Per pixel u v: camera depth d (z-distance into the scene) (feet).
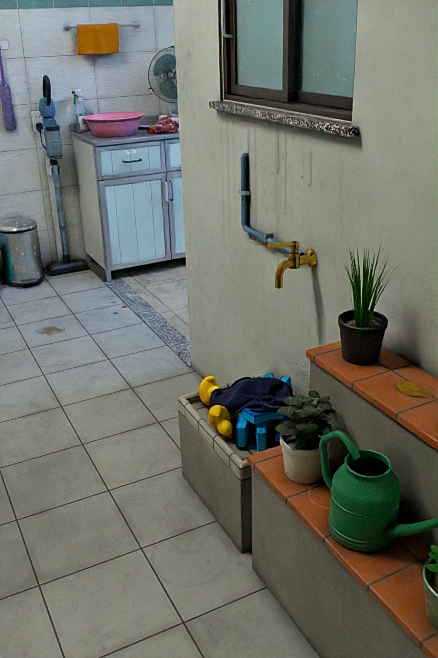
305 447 5.082
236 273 7.607
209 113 7.349
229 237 7.570
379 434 4.728
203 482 6.688
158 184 12.509
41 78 12.252
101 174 11.915
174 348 10.103
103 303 11.858
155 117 13.487
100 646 5.268
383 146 4.920
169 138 12.231
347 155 5.326
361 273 5.499
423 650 3.786
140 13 12.631
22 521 6.650
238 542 6.166
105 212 12.215
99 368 9.605
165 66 12.304
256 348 7.560
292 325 6.713
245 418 6.145
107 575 5.963
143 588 5.813
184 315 11.270
